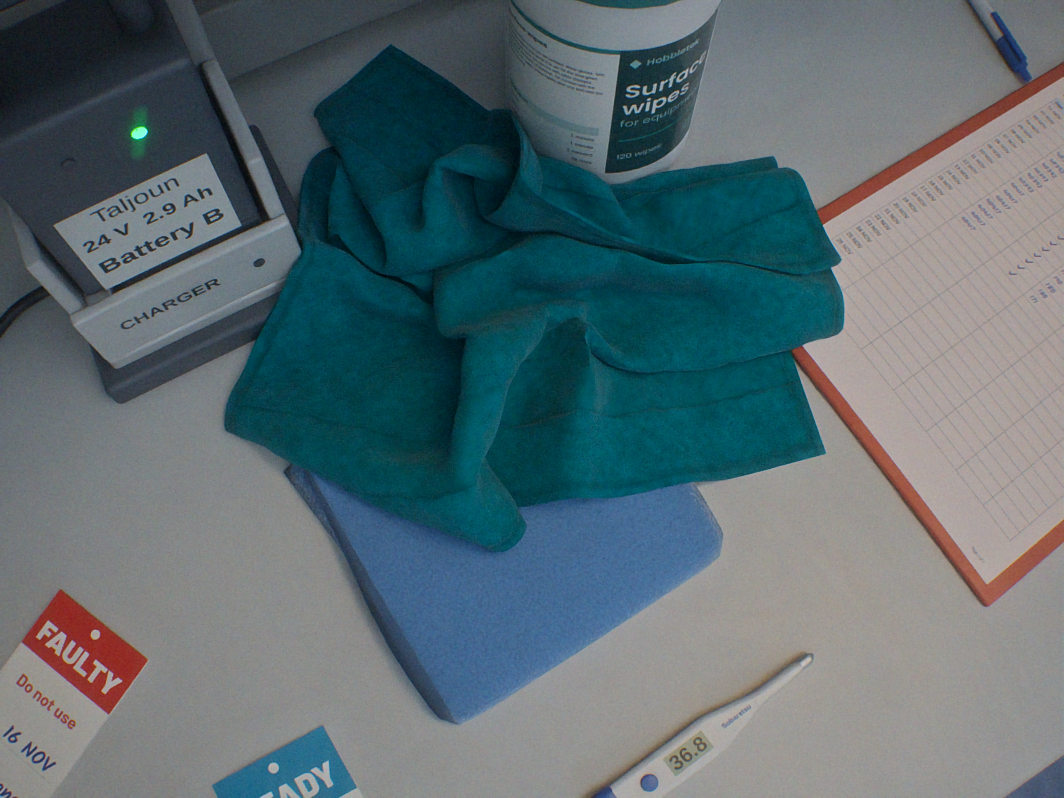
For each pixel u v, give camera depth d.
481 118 0.555
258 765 0.432
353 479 0.454
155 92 0.346
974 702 0.446
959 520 0.473
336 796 0.428
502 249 0.509
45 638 0.449
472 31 0.581
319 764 0.433
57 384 0.498
